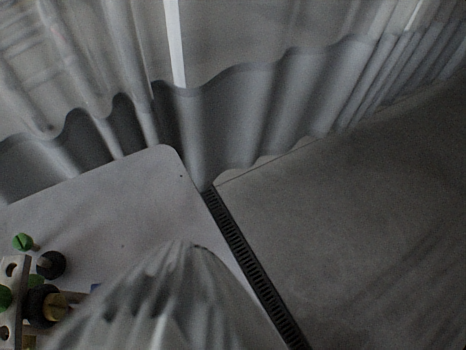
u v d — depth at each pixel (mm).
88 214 473
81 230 455
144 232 462
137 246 447
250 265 1227
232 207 1301
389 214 1328
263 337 56
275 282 1118
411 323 1033
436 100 1904
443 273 1160
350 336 1006
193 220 479
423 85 1855
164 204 494
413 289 1117
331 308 1067
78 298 329
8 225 447
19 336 215
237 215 1279
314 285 1118
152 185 514
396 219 1314
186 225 473
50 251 401
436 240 1257
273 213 1296
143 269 87
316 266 1164
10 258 257
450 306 1069
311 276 1139
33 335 274
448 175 1498
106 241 448
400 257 1202
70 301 328
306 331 1014
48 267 387
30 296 239
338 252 1205
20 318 226
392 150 1575
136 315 51
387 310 1065
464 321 1022
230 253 450
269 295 1088
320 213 1311
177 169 538
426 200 1388
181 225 473
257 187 1373
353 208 1337
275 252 1190
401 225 1296
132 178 520
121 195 498
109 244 445
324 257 1189
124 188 507
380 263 1183
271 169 1441
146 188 510
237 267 438
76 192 495
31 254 423
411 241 1249
